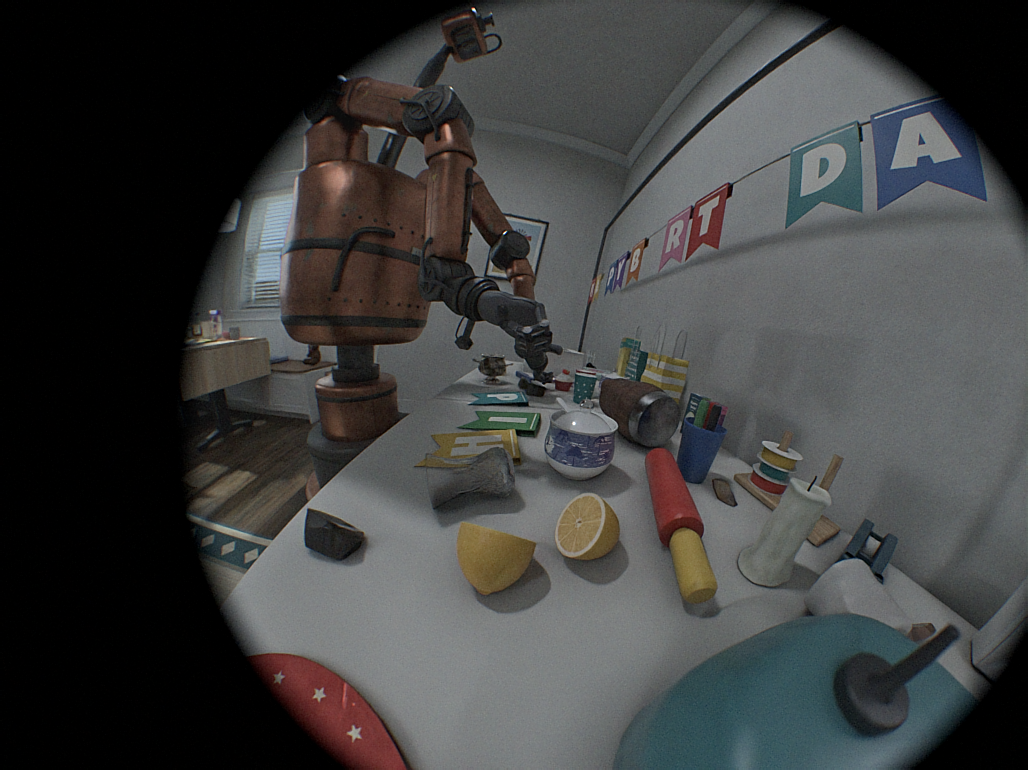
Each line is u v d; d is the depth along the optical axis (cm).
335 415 32.3
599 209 185.4
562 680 9.7
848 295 33.3
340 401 32.3
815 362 41.0
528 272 57.0
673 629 14.7
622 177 177.8
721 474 44.7
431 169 18.3
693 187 80.3
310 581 7.2
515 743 5.5
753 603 17.5
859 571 13.2
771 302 50.9
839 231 32.3
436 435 33.1
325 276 19.4
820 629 6.6
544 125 123.2
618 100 95.9
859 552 21.1
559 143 142.9
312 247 15.7
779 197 44.1
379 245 24.6
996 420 12.0
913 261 20.8
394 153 23.1
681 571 17.4
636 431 44.5
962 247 12.6
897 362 26.2
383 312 31.3
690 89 74.4
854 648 5.1
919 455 22.6
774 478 37.2
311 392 107.2
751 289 56.5
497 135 120.4
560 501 27.5
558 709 8.0
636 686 10.2
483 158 127.2
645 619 15.3
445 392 54.6
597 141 145.5
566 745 6.1
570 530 19.9
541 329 27.0
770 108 36.9
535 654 10.9
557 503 27.0
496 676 8.8
